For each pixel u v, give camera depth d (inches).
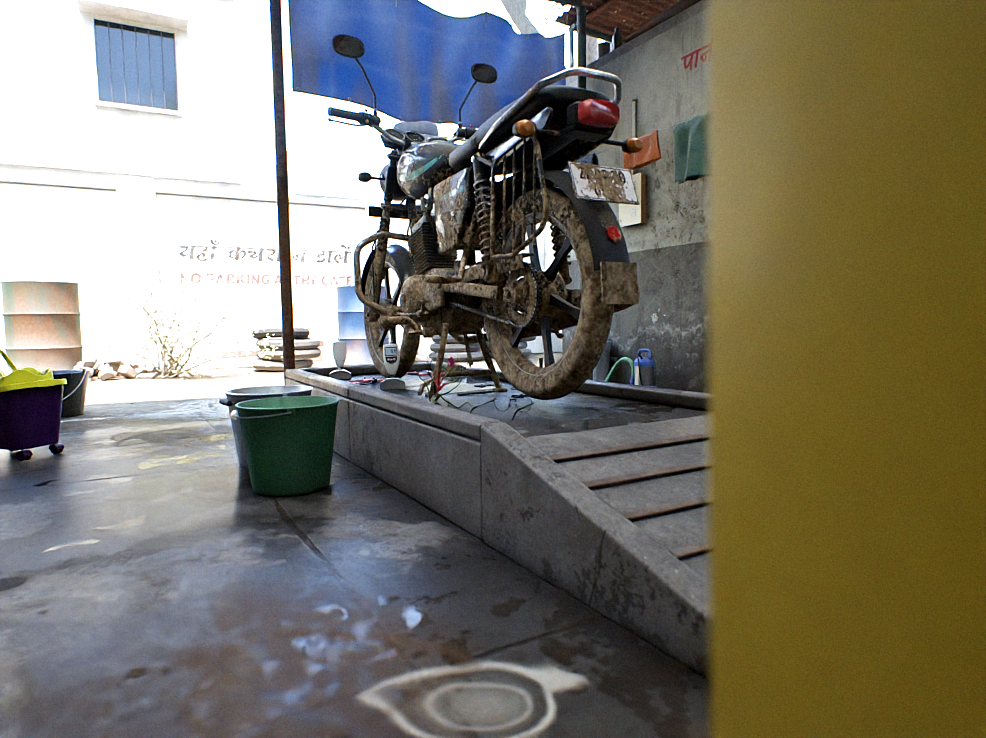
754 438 7.84
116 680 34.90
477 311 81.43
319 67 138.38
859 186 6.35
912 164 5.83
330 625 40.83
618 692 33.02
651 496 48.82
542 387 71.83
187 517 64.22
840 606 6.76
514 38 163.96
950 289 5.56
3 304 219.35
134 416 136.10
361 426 83.24
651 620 37.56
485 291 76.53
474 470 56.18
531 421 66.09
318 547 55.05
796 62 7.01
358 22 143.15
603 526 41.23
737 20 7.82
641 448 57.17
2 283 218.50
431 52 152.32
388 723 30.78
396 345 98.18
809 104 6.87
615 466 53.37
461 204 79.38
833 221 6.65
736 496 8.17
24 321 217.41
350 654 37.23
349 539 56.95
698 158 128.78
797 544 7.27
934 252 5.68
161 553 54.22
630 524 41.66
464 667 35.63
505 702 32.32
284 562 51.73
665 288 151.62
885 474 6.21
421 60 151.73
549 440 57.19
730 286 8.13
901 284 5.98
